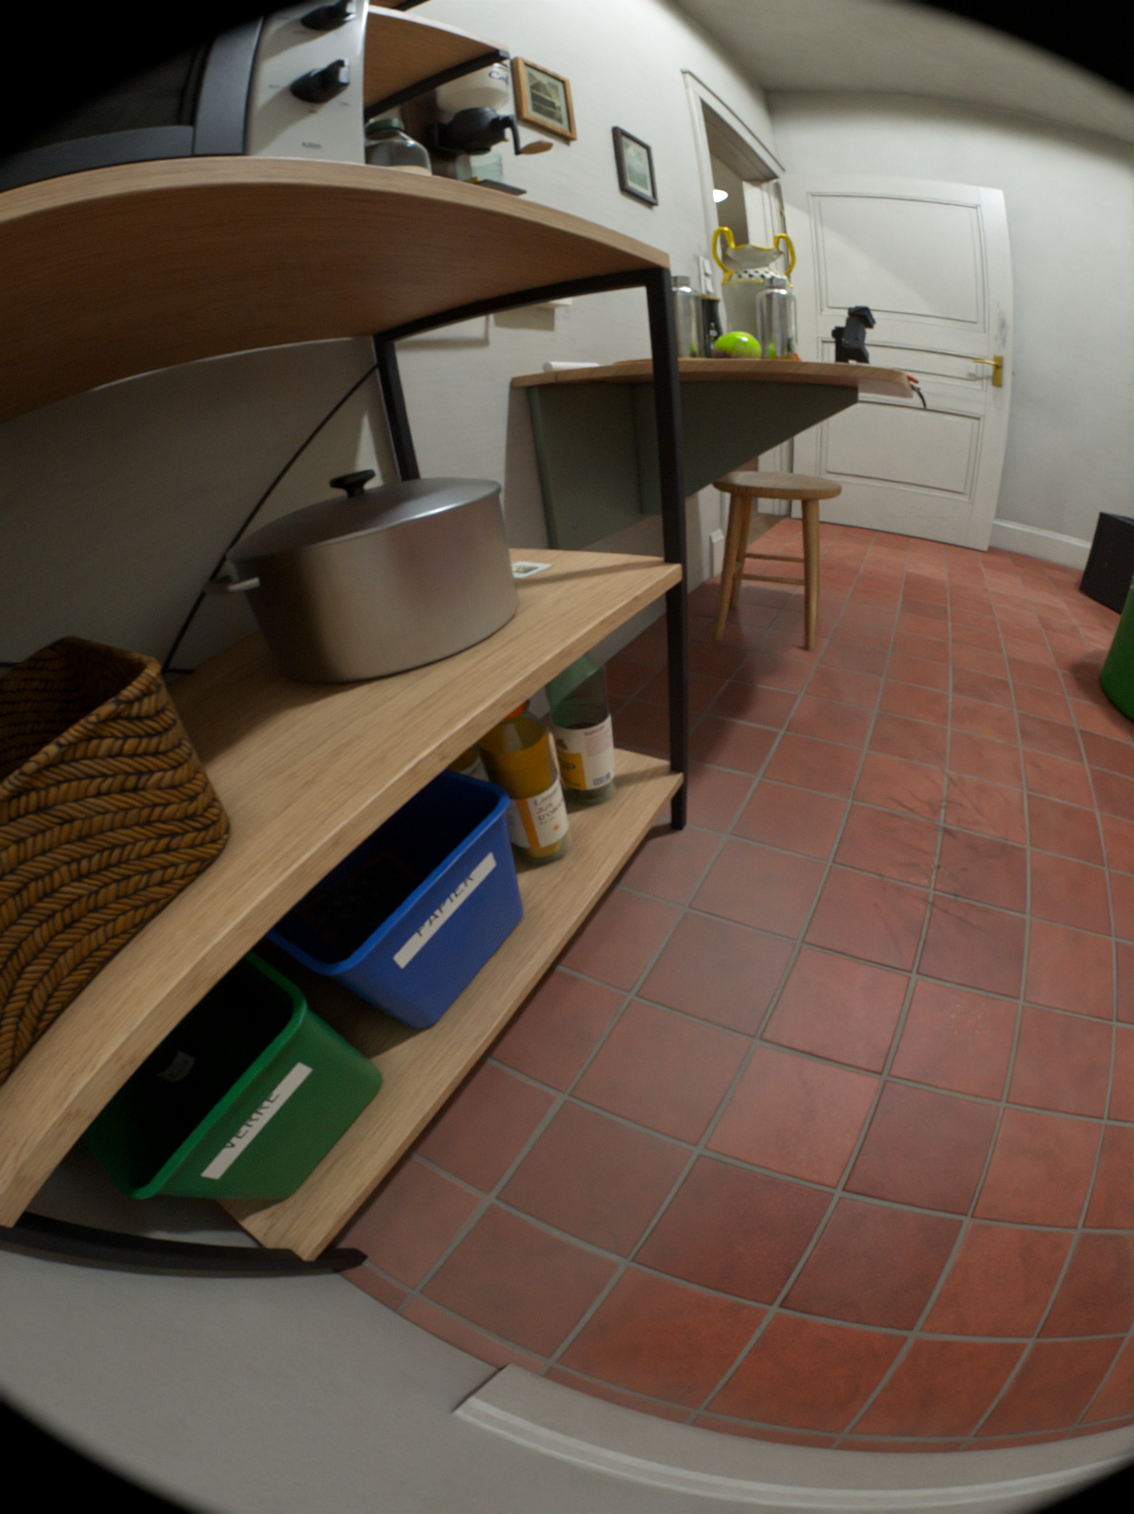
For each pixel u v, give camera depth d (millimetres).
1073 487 1791
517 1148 513
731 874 814
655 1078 576
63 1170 203
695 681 1256
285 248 155
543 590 528
